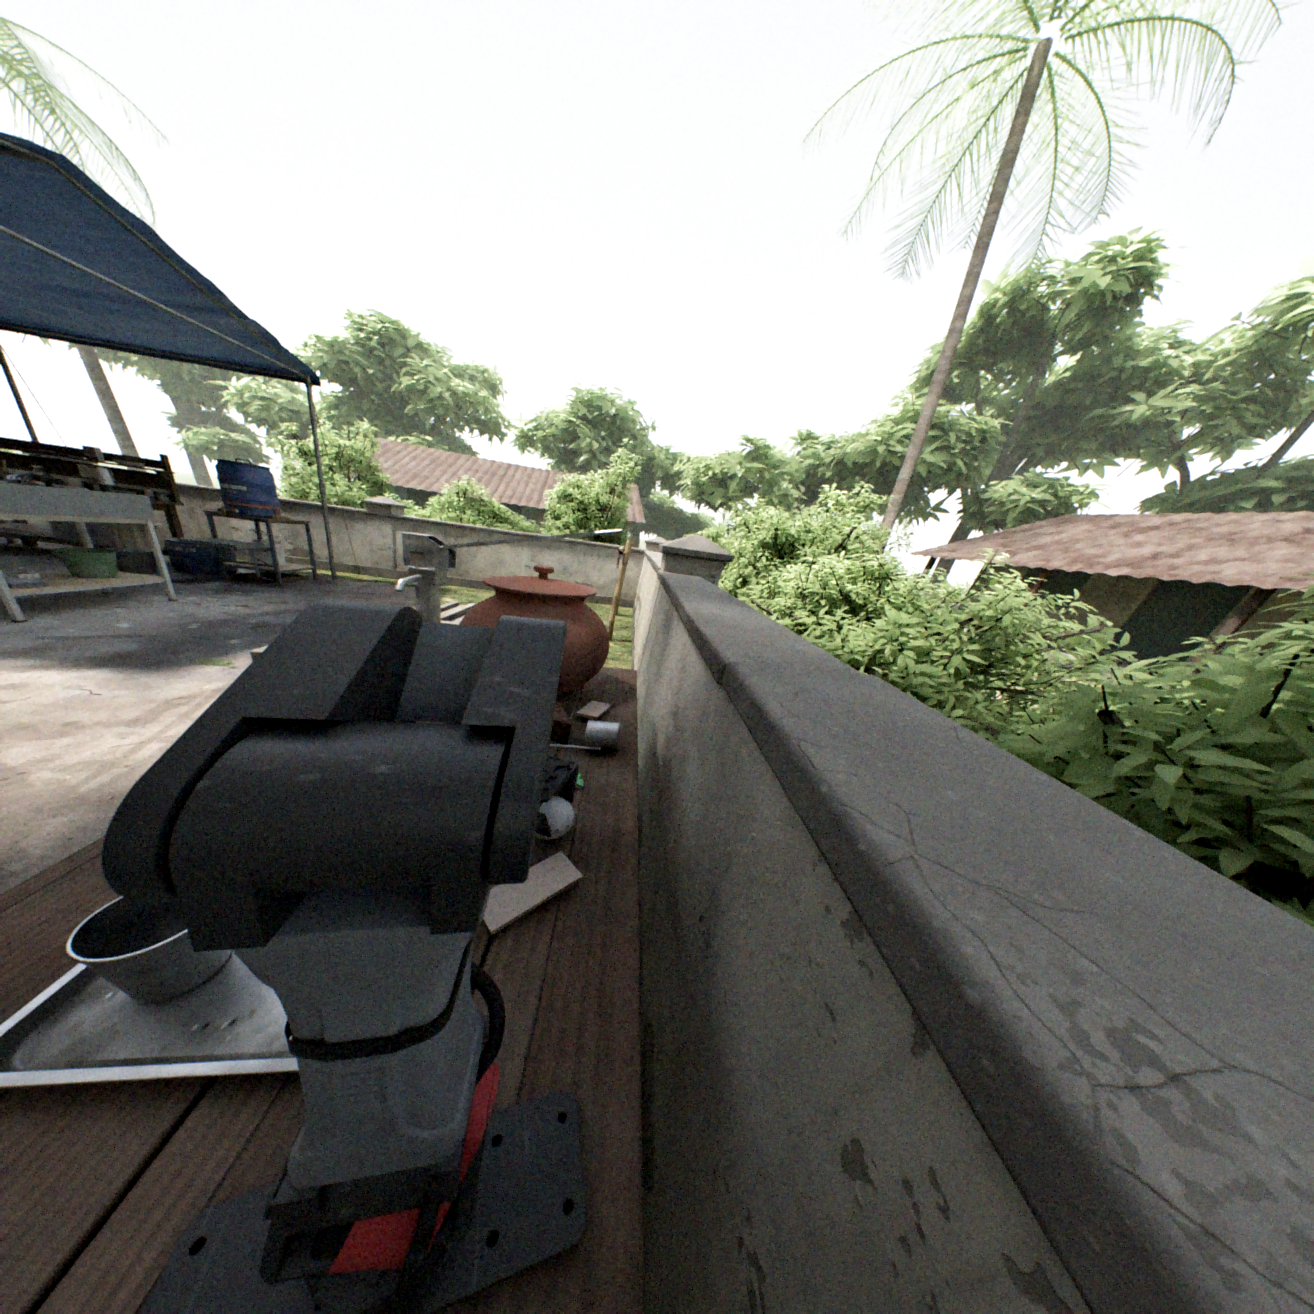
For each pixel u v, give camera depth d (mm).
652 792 1052
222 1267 200
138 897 95
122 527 2963
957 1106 162
